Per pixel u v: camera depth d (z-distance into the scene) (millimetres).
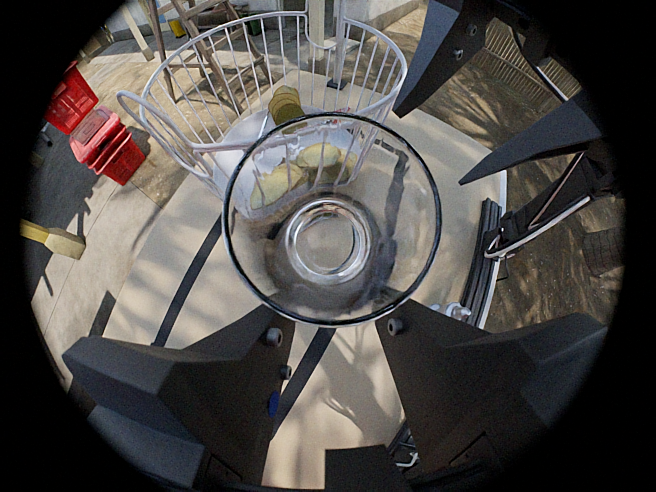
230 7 978
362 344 412
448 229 499
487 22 57
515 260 1202
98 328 970
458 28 55
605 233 1018
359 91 665
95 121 899
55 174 1467
